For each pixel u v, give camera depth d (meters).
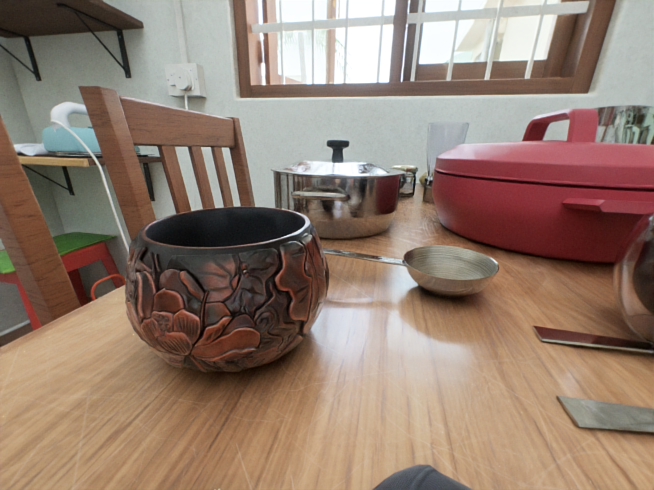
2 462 0.081
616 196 0.205
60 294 0.346
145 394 0.105
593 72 0.718
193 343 0.090
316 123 0.879
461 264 0.202
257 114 0.910
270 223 0.158
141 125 0.457
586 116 0.251
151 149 1.037
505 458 0.086
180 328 0.088
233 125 0.742
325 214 0.271
